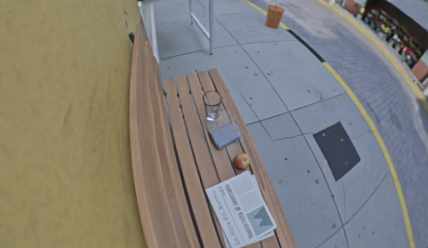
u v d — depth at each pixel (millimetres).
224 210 565
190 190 627
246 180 627
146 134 357
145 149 321
